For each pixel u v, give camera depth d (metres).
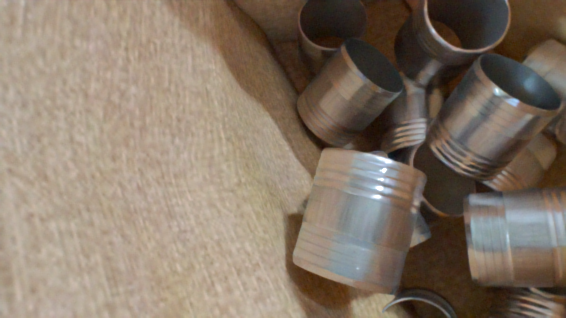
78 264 0.149
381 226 0.217
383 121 0.366
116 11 0.204
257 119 0.316
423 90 0.350
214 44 0.276
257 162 0.283
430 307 0.359
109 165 0.188
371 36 0.443
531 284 0.262
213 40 0.276
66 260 0.146
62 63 0.175
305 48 0.375
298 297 0.243
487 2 0.311
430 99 0.347
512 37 0.383
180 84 0.242
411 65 0.333
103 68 0.195
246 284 0.222
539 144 0.334
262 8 0.372
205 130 0.251
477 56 0.295
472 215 0.268
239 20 0.359
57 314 0.135
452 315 0.298
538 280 0.257
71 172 0.167
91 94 0.188
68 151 0.169
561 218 0.246
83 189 0.168
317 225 0.227
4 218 0.132
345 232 0.217
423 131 0.340
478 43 0.332
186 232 0.212
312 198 0.238
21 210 0.139
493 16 0.311
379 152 0.293
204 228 0.223
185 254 0.204
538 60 0.325
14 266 0.129
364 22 0.377
